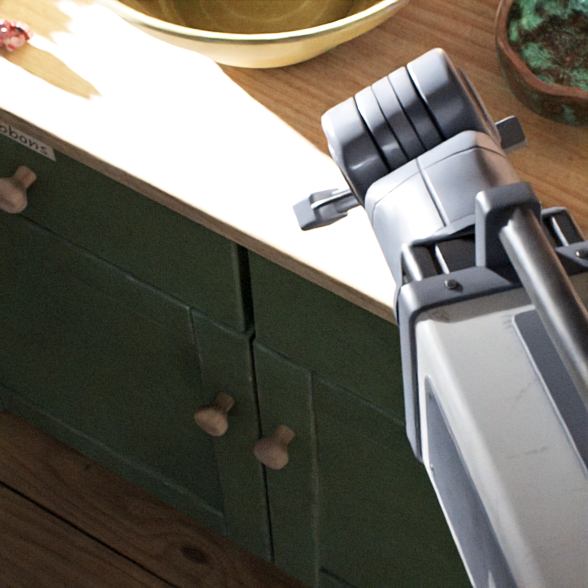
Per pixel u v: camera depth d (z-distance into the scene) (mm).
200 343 1330
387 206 650
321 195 837
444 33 1185
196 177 1122
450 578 1450
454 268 594
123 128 1146
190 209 1117
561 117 1127
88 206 1241
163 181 1121
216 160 1129
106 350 1487
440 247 603
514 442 519
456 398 538
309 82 1164
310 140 1137
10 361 1674
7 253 1435
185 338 1340
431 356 556
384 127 680
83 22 1199
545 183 1112
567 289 528
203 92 1161
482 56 1173
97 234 1273
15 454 1861
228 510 1635
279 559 1667
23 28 1168
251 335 1276
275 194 1113
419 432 613
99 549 1797
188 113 1152
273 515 1568
